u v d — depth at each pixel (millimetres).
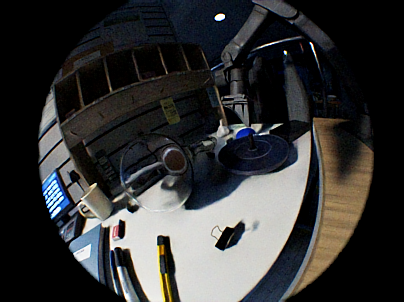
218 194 206
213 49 2710
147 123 504
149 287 59
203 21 1214
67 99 184
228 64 291
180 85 412
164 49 365
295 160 199
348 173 75
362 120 69
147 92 336
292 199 131
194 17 1041
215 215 165
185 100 620
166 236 146
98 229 145
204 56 458
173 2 548
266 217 128
